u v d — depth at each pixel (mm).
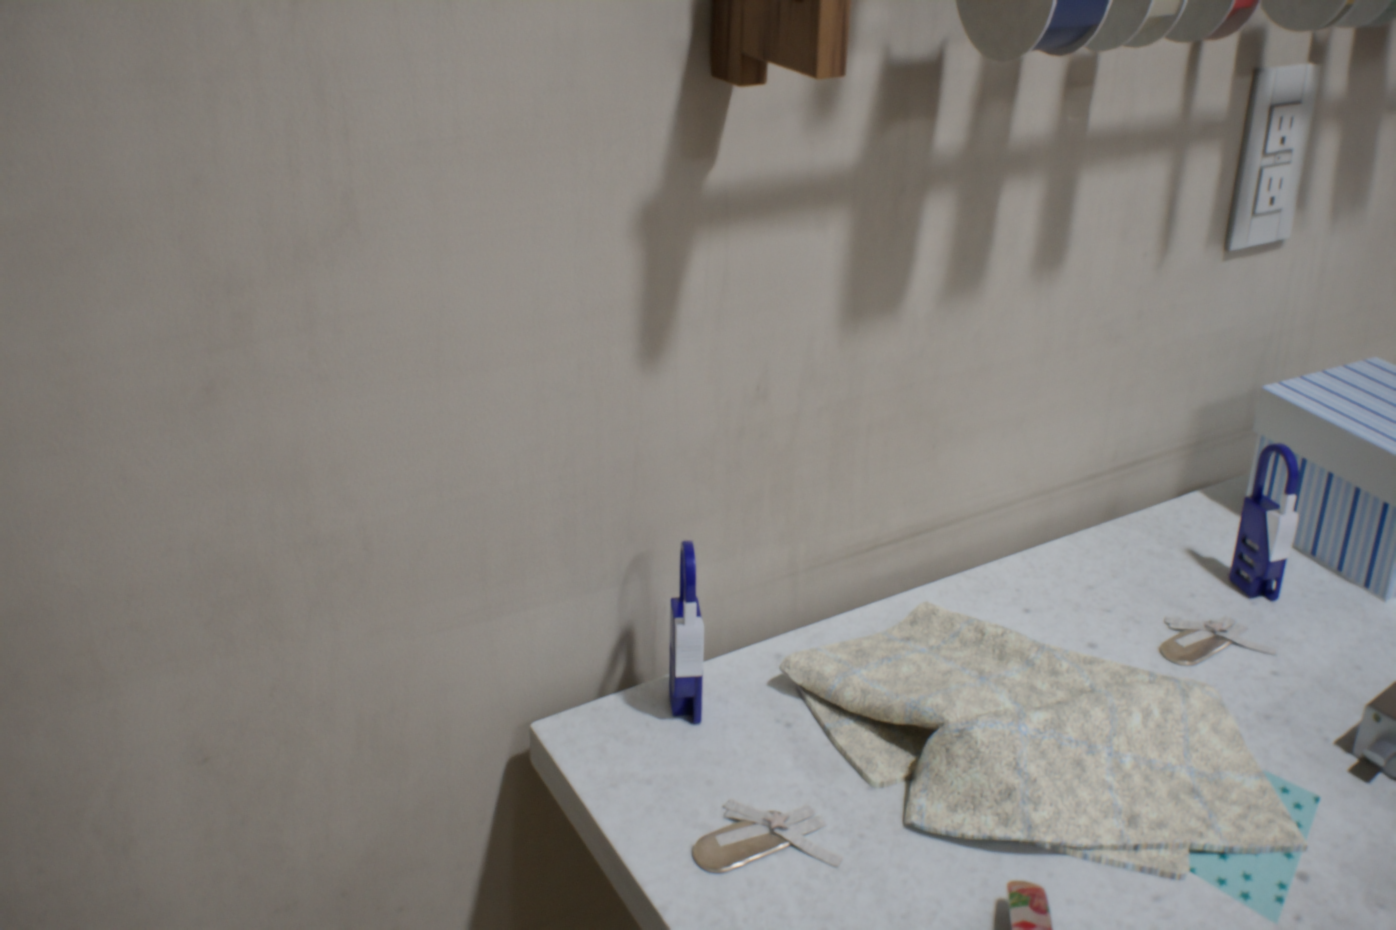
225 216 575
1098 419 937
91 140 536
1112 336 914
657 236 693
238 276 586
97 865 645
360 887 734
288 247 593
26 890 630
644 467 739
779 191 725
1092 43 709
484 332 659
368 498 656
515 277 657
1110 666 792
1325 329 1050
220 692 649
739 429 767
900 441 840
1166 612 853
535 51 624
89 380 567
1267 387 930
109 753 629
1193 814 675
